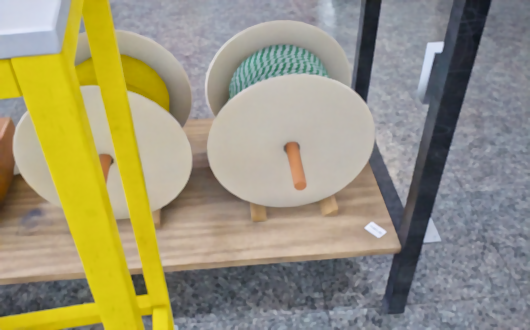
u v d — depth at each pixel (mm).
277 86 865
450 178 1406
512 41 1977
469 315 1090
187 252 965
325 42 1040
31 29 279
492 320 1080
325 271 1178
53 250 971
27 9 296
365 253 972
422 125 1586
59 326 866
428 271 1176
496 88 1735
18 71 292
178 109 1109
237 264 959
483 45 1956
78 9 373
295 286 1148
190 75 1815
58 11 297
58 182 345
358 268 1184
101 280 413
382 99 1693
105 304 433
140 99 857
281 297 1127
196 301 1122
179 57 1909
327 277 1166
